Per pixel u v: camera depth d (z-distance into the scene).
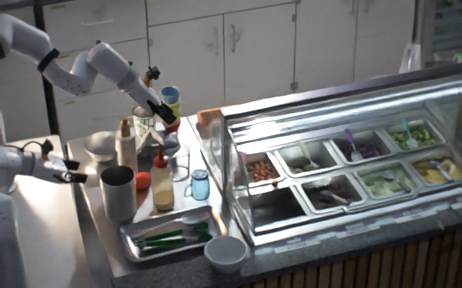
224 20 4.327
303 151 3.041
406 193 2.858
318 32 4.527
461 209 2.780
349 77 4.737
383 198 2.838
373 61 4.729
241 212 2.768
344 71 4.706
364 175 2.963
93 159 3.019
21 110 4.251
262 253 2.647
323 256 2.632
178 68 4.393
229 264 2.531
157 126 3.160
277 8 4.380
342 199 2.826
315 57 4.603
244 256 2.553
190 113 4.554
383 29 4.638
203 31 4.325
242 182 2.985
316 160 3.115
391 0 4.556
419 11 4.668
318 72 4.659
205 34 4.337
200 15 4.272
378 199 2.835
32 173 2.715
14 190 3.000
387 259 2.788
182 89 4.464
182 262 2.622
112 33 4.181
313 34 4.524
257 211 2.963
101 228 2.749
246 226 2.748
